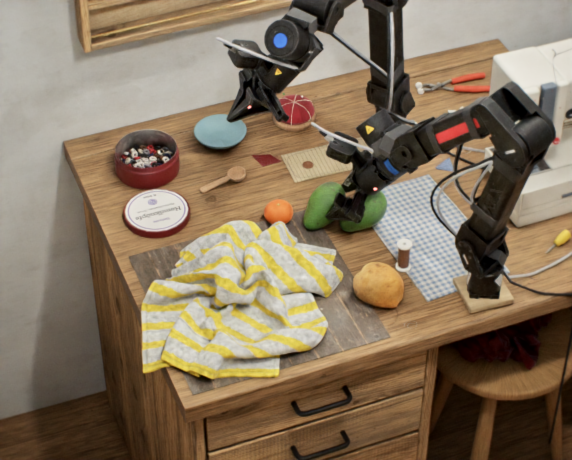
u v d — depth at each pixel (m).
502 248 2.548
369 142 2.569
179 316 2.510
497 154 2.348
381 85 2.795
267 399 2.508
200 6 2.826
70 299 3.202
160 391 2.693
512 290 2.602
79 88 2.859
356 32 3.033
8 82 2.785
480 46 3.160
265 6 2.828
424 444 2.773
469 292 2.566
